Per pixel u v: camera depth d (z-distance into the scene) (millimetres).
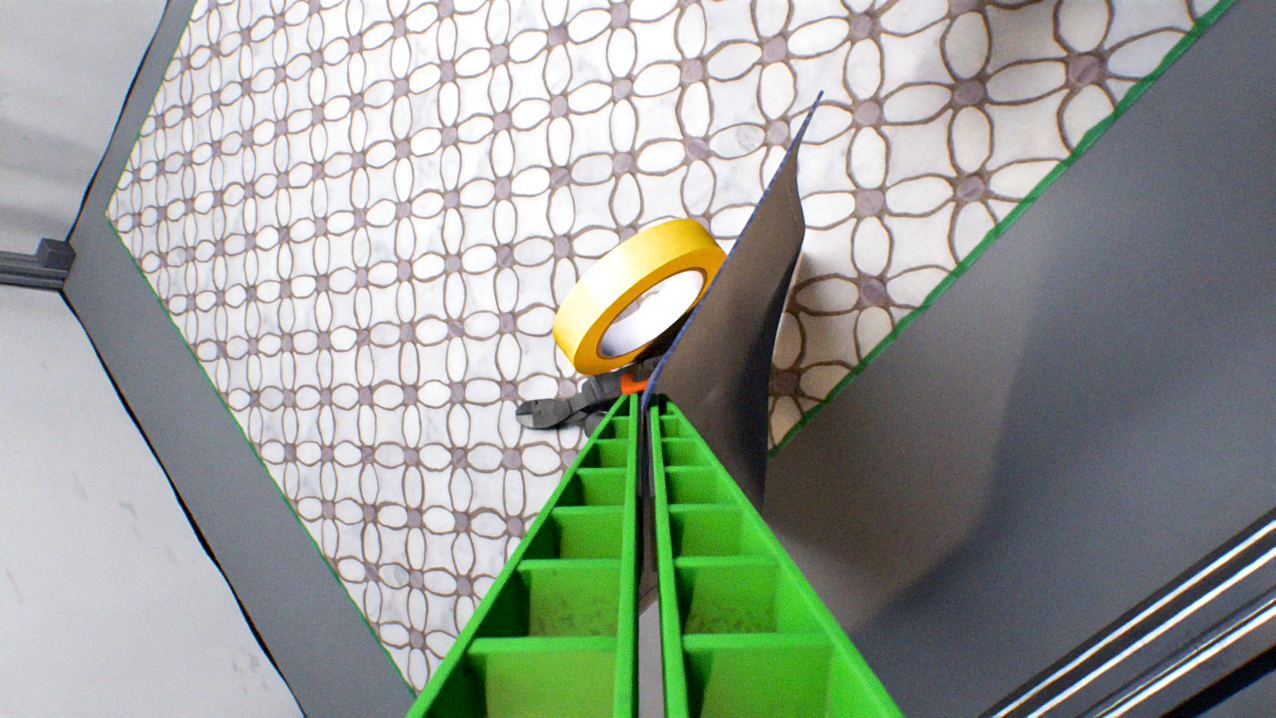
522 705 64
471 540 468
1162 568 286
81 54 632
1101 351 295
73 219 736
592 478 108
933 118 326
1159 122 285
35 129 646
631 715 53
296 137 555
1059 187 302
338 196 531
